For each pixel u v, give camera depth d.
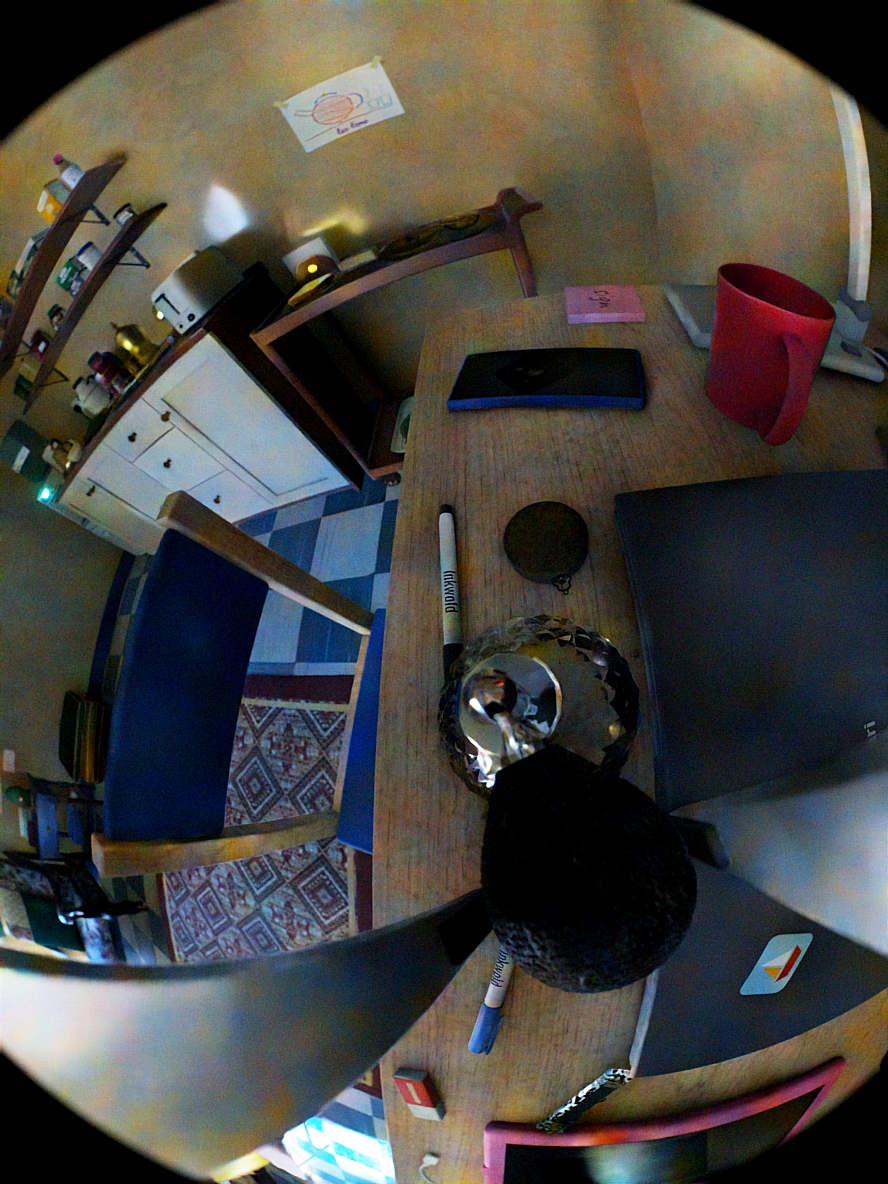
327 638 1.169
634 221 0.603
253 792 1.051
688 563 0.147
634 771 0.145
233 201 0.510
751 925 0.075
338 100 0.268
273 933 0.817
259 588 0.382
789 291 0.110
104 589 1.896
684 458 0.190
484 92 0.272
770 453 0.169
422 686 0.197
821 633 0.110
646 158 0.384
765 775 0.102
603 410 0.224
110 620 1.922
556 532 0.186
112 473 1.084
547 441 0.229
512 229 0.448
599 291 0.270
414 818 0.171
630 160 0.407
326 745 1.025
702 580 0.142
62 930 0.561
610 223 0.632
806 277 0.228
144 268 0.609
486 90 0.265
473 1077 0.083
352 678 1.077
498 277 0.882
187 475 1.171
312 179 0.512
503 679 0.062
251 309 0.763
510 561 0.196
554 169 0.496
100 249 0.439
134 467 1.070
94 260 0.409
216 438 1.018
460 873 0.152
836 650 0.104
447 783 0.173
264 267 0.762
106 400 1.001
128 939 0.963
